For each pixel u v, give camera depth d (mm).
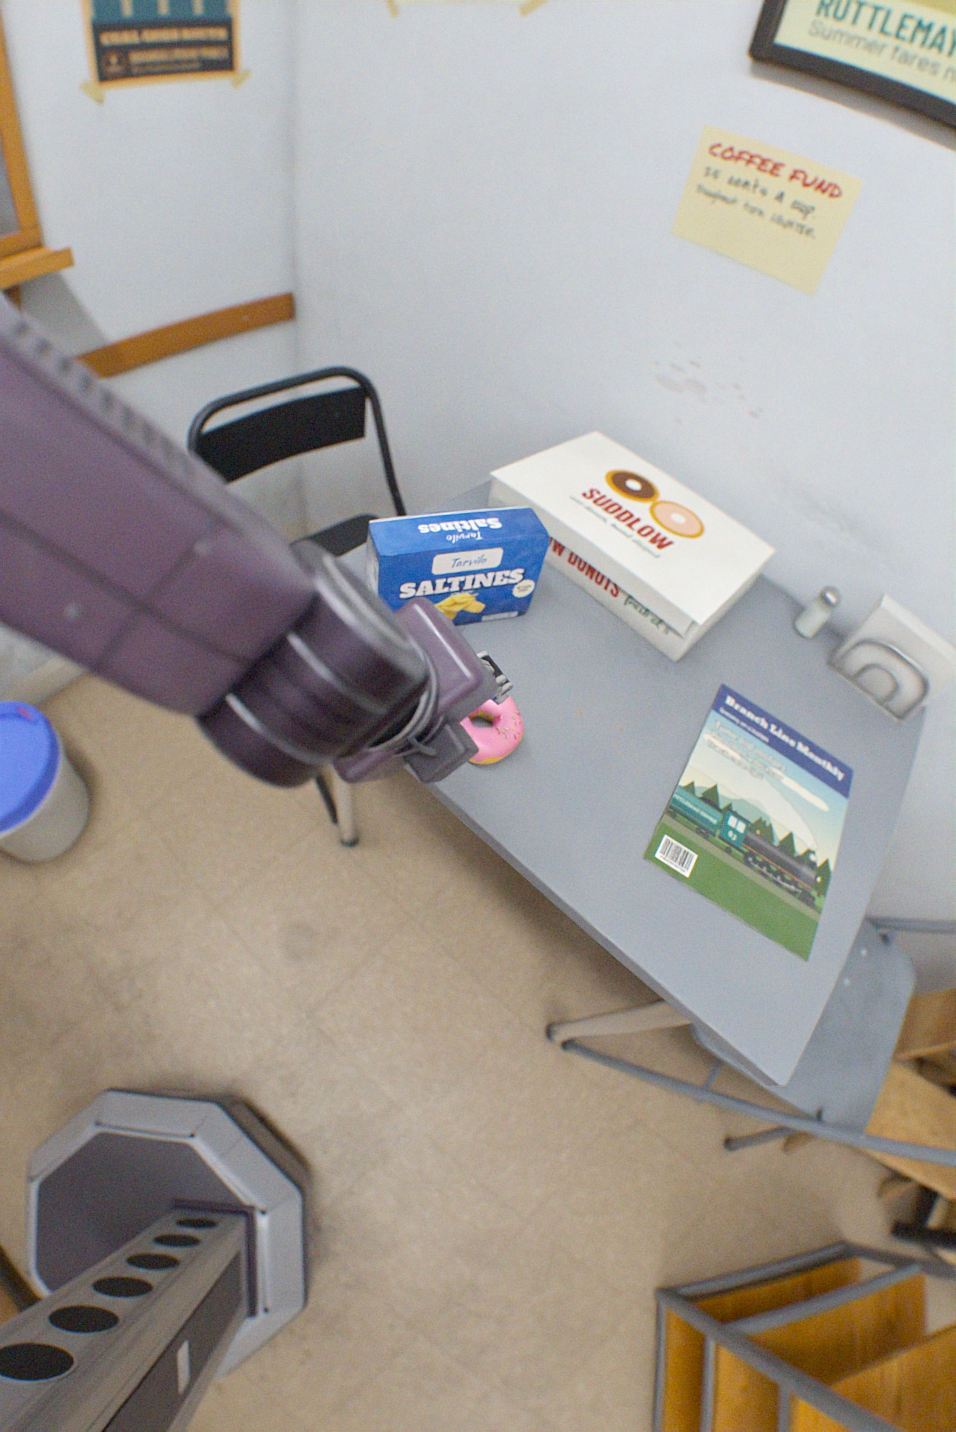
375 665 180
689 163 508
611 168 574
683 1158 942
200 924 1109
